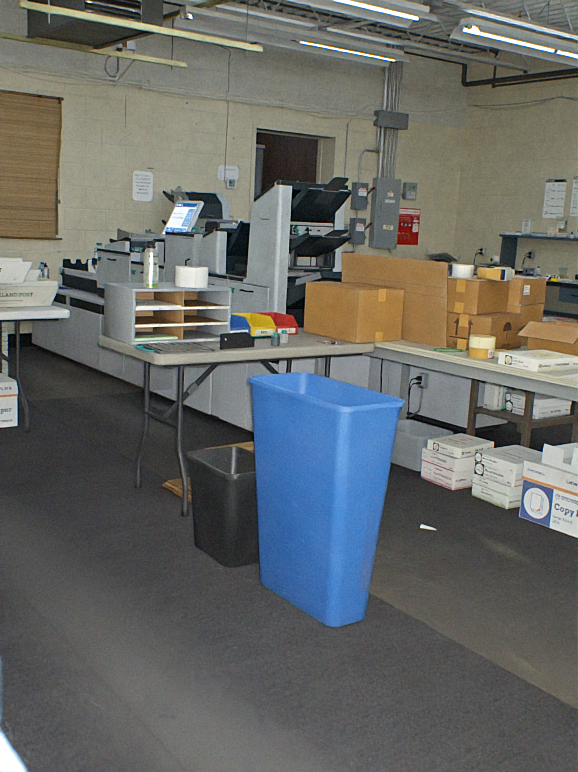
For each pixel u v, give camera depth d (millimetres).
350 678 2582
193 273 3977
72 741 2211
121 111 8362
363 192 10139
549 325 4042
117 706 2375
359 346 4204
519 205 10416
